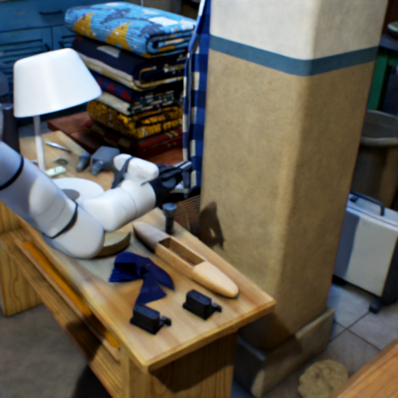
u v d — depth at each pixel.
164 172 1.094
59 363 1.632
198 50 1.403
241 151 1.314
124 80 1.543
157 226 1.277
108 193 0.956
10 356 1.646
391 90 4.196
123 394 1.070
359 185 2.288
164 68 1.570
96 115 1.740
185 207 1.905
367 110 2.476
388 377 0.553
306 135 1.212
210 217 1.480
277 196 1.274
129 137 1.670
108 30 1.546
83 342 1.271
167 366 1.085
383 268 1.868
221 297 1.064
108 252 1.158
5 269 1.711
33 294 1.816
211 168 1.415
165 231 1.260
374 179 2.272
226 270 1.142
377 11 1.211
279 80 1.164
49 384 1.562
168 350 0.935
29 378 1.577
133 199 0.970
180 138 1.766
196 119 1.498
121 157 0.996
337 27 1.133
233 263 1.466
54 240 0.879
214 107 1.338
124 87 1.593
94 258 1.154
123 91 1.582
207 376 1.185
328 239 1.482
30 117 3.222
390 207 2.491
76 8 1.661
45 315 1.811
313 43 1.103
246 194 1.347
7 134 1.501
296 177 1.252
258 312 1.044
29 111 1.144
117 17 1.564
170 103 1.694
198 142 1.535
